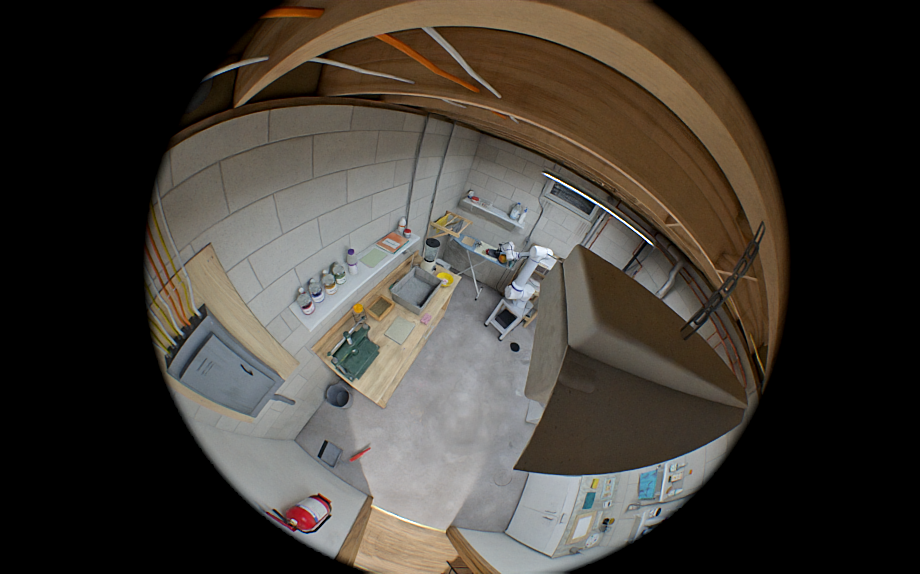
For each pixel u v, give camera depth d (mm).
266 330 576
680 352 62
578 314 79
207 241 215
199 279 190
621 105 229
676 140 196
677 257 1257
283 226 563
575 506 447
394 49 292
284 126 344
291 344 796
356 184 883
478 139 2149
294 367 826
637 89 182
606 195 1957
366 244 1241
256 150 292
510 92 314
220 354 232
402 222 1451
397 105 830
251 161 294
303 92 359
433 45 273
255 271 478
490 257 2621
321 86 403
